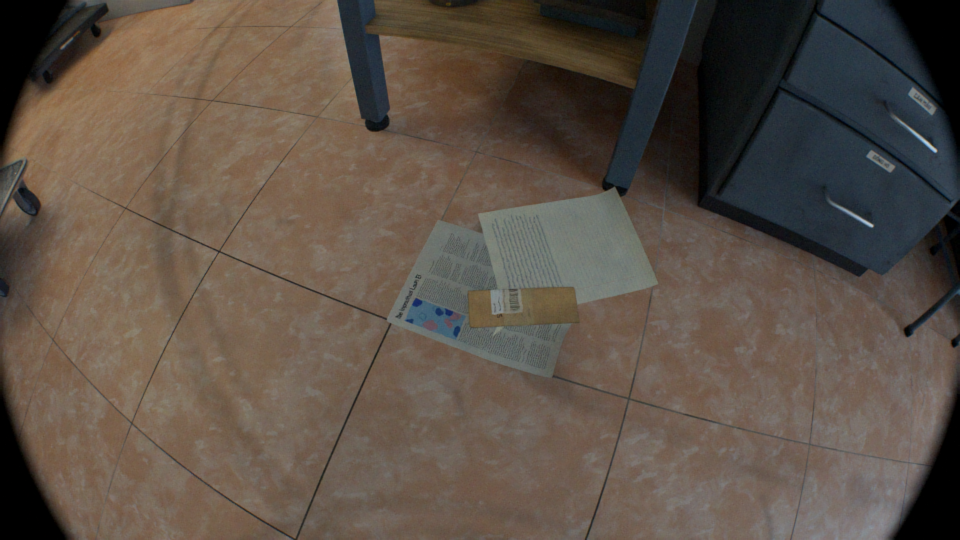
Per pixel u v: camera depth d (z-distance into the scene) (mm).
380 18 711
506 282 764
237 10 1346
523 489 597
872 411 619
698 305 747
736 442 620
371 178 876
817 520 526
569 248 800
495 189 864
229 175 888
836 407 634
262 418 635
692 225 834
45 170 956
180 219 829
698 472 600
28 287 727
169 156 931
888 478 536
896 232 570
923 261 815
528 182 874
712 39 931
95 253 784
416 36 694
